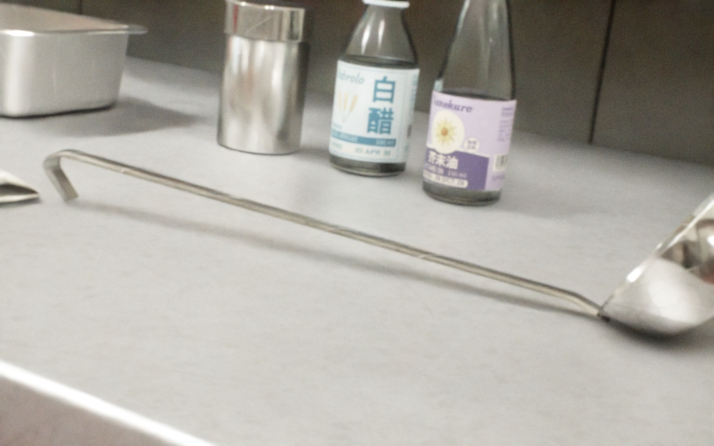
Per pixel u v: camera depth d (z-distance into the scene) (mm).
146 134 836
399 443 374
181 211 633
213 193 587
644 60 980
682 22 959
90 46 866
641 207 766
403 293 530
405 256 592
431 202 718
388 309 506
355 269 560
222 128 816
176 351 432
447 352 461
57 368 405
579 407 420
